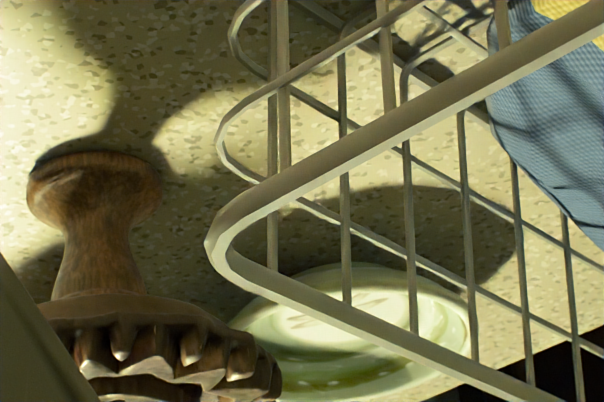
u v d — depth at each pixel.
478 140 0.471
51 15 0.395
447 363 0.396
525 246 0.535
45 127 0.439
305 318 0.546
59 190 0.452
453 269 0.544
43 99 0.427
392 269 0.516
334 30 0.407
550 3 0.341
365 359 0.575
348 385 0.577
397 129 0.296
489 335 0.597
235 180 0.476
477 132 0.467
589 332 1.930
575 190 0.436
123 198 0.455
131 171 0.453
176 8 0.399
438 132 0.465
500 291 0.564
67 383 0.174
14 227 0.486
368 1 0.405
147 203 0.464
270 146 0.367
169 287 0.533
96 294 0.406
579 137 0.402
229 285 0.536
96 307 0.399
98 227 0.450
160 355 0.389
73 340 0.392
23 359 0.173
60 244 0.498
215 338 0.402
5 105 0.428
